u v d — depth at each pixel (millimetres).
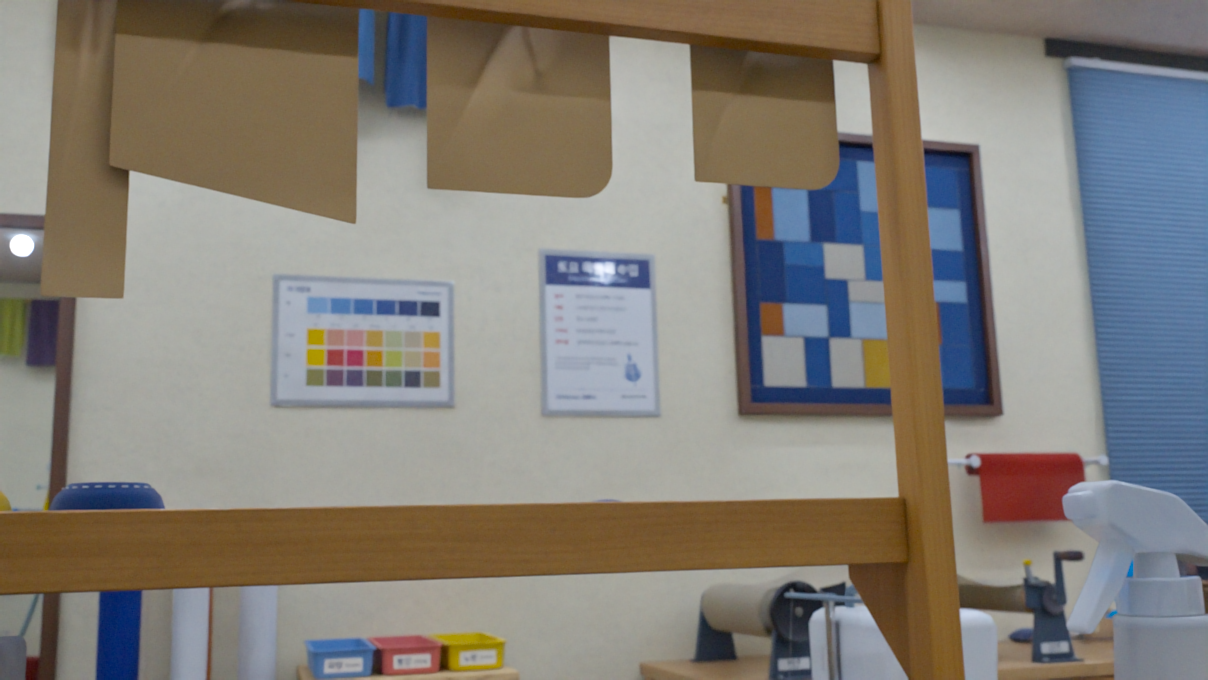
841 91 3428
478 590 2852
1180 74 3777
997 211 3519
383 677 2380
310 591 2735
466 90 948
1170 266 3645
